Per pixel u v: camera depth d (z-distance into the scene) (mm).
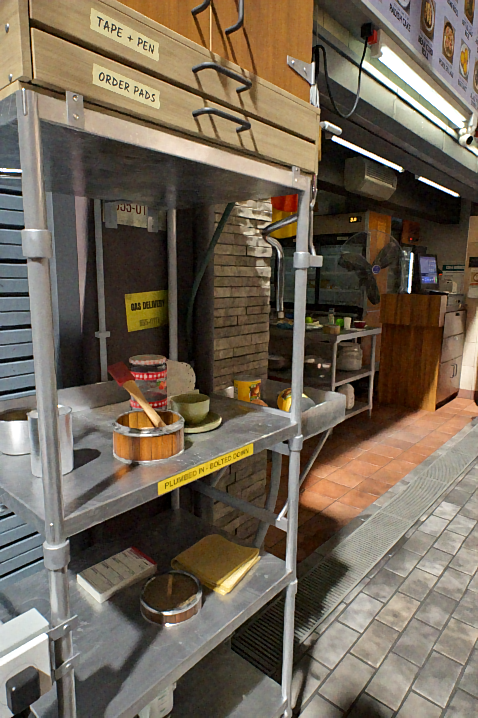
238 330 1543
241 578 1057
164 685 799
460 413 4291
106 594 978
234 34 749
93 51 580
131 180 852
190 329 1340
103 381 1140
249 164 799
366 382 5516
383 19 1770
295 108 881
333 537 2221
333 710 1334
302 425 1095
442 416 4188
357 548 2131
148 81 627
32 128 517
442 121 2756
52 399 575
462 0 2377
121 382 923
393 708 1343
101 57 572
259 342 1636
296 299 981
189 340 1348
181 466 782
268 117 825
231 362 1538
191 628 905
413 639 1599
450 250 6582
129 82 605
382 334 4504
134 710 752
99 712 729
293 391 1017
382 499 2608
